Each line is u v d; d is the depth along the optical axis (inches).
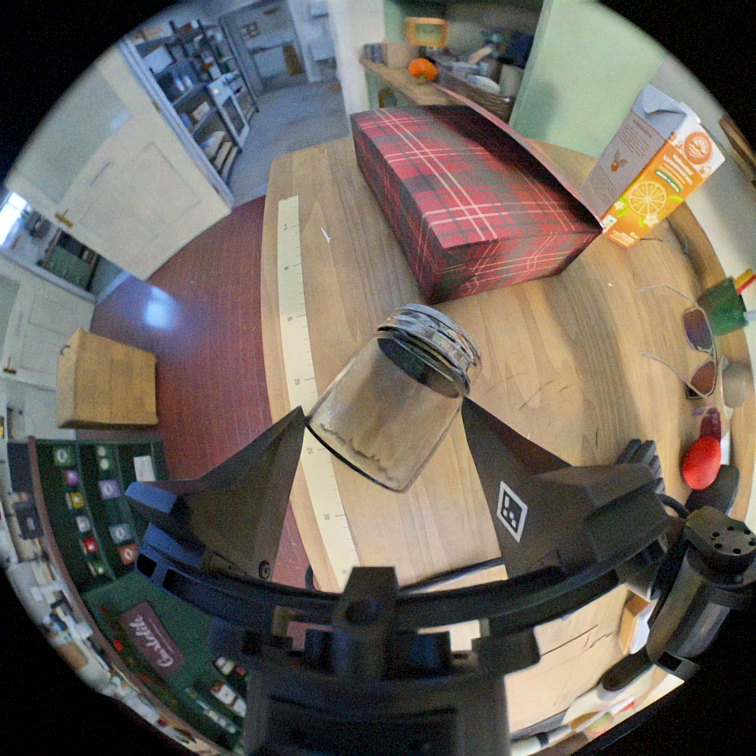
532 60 4.14
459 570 5.65
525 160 4.75
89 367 23.60
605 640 3.79
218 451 41.48
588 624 4.46
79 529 12.14
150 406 40.58
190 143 27.17
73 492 15.08
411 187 4.53
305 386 6.69
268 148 57.87
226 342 45.06
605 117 6.28
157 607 18.66
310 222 7.67
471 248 4.37
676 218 6.72
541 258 5.37
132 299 50.16
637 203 4.56
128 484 30.55
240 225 50.62
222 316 46.15
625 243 6.89
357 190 7.87
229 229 50.72
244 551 2.36
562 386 6.39
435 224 4.31
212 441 41.85
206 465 41.07
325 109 62.50
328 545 5.93
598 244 7.22
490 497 3.32
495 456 3.14
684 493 5.05
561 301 6.83
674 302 6.67
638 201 4.45
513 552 2.55
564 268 6.57
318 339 6.90
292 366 6.80
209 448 41.63
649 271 6.99
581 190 7.33
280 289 7.23
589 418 6.18
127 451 33.27
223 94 34.25
